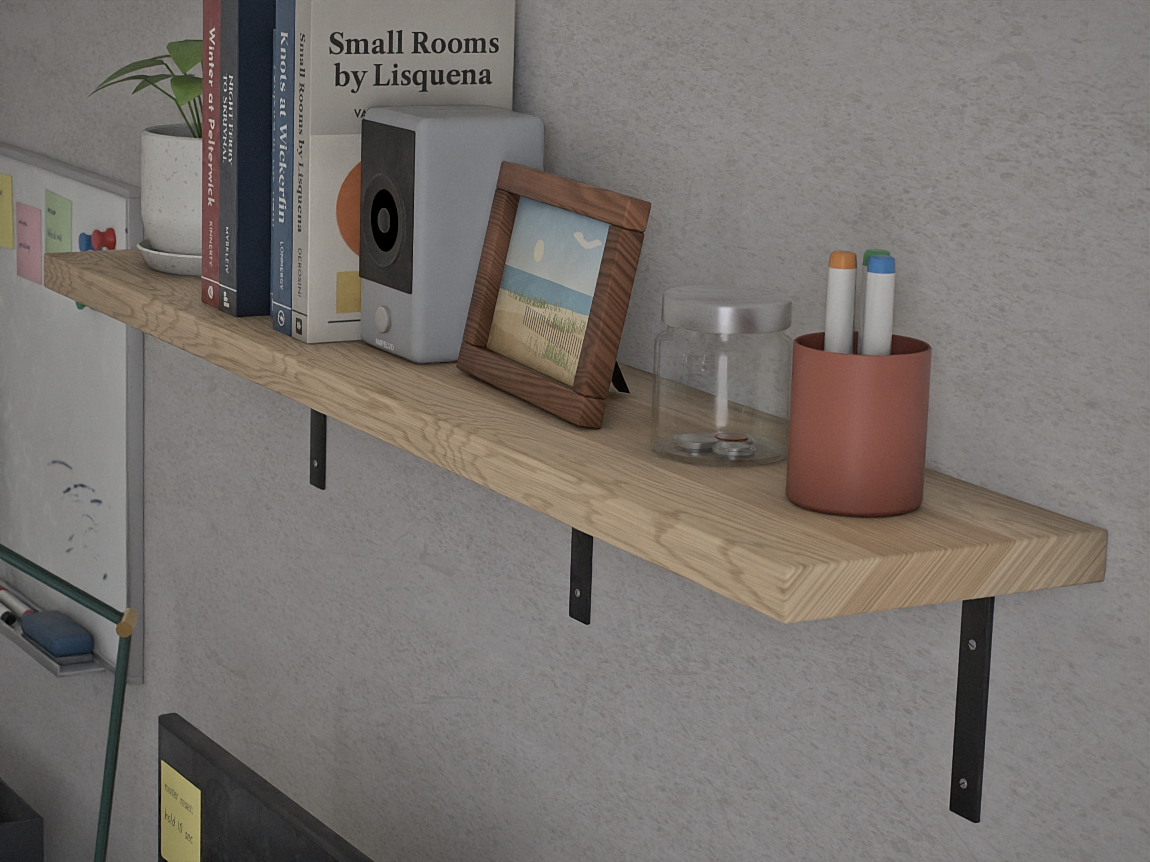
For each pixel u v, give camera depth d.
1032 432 1.475
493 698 2.037
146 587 2.641
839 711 1.651
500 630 2.019
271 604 2.382
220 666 2.494
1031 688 1.492
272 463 2.358
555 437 1.601
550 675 1.959
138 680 2.661
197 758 2.020
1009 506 1.469
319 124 1.838
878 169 1.576
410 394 1.710
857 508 1.430
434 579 2.106
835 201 1.615
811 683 1.674
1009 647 1.506
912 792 1.593
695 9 1.730
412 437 1.668
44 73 2.782
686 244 1.760
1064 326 1.446
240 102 1.927
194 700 2.555
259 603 2.405
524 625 1.987
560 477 1.513
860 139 1.589
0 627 2.830
